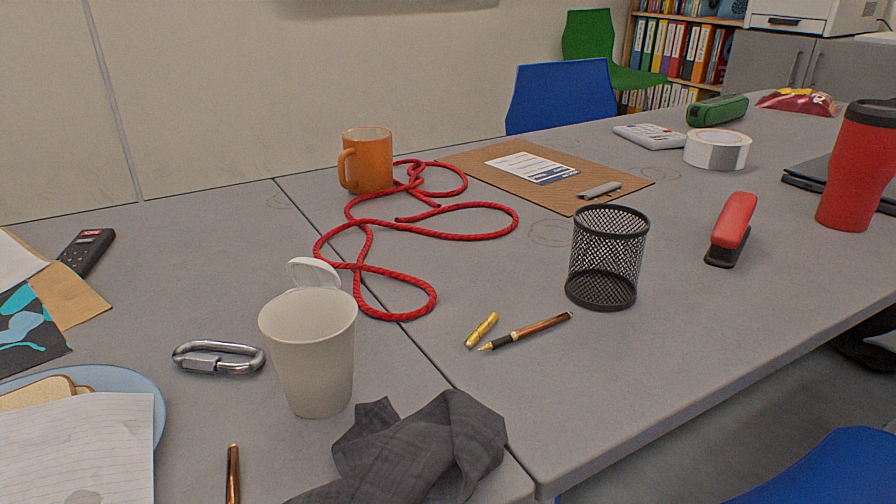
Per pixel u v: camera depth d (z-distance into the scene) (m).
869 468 0.751
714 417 1.462
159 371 0.525
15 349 0.550
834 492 0.727
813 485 0.739
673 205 0.877
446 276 0.681
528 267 0.701
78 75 2.179
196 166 2.546
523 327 0.572
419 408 0.483
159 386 0.507
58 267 0.650
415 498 0.384
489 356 0.546
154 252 0.734
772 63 2.632
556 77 1.668
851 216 0.781
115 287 0.657
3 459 0.390
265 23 2.447
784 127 1.277
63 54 2.128
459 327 0.588
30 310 0.597
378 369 0.528
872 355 1.567
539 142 1.170
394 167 1.030
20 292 0.618
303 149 2.774
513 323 0.595
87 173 2.333
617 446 0.450
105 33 2.168
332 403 0.466
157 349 0.554
